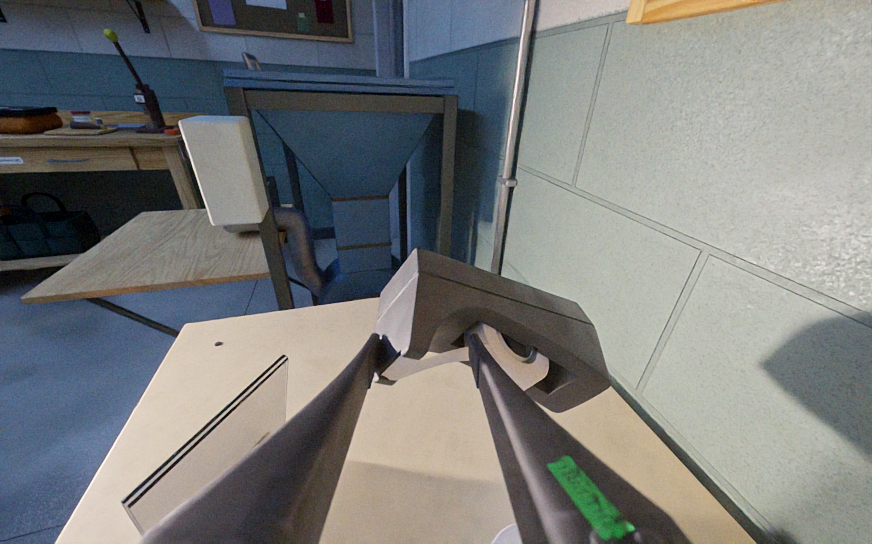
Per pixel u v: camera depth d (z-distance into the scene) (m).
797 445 0.257
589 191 0.442
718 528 0.285
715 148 0.290
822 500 0.246
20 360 1.419
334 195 0.865
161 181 2.133
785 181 0.247
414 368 0.155
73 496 0.975
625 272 0.399
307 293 1.954
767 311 0.266
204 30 1.848
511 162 0.608
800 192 0.239
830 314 0.231
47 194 1.844
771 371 0.268
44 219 1.887
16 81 1.734
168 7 1.774
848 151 0.215
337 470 0.093
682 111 0.313
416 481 0.309
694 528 0.285
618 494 0.070
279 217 0.908
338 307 0.543
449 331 0.187
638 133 0.361
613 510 0.065
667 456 0.341
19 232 1.722
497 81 0.651
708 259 0.305
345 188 0.852
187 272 0.732
